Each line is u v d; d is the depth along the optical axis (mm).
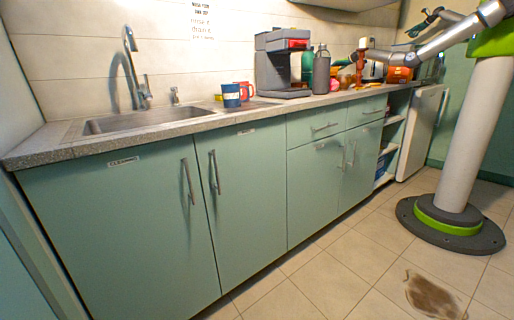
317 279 1107
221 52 1147
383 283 1067
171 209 693
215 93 1190
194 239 778
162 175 646
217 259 871
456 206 1300
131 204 615
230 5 1108
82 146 499
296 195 1068
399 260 1185
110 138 535
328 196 1255
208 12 1053
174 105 1017
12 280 362
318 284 1081
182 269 782
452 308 946
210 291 897
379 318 924
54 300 473
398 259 1192
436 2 1860
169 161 647
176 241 736
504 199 1639
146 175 618
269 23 1270
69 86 833
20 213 454
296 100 975
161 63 994
